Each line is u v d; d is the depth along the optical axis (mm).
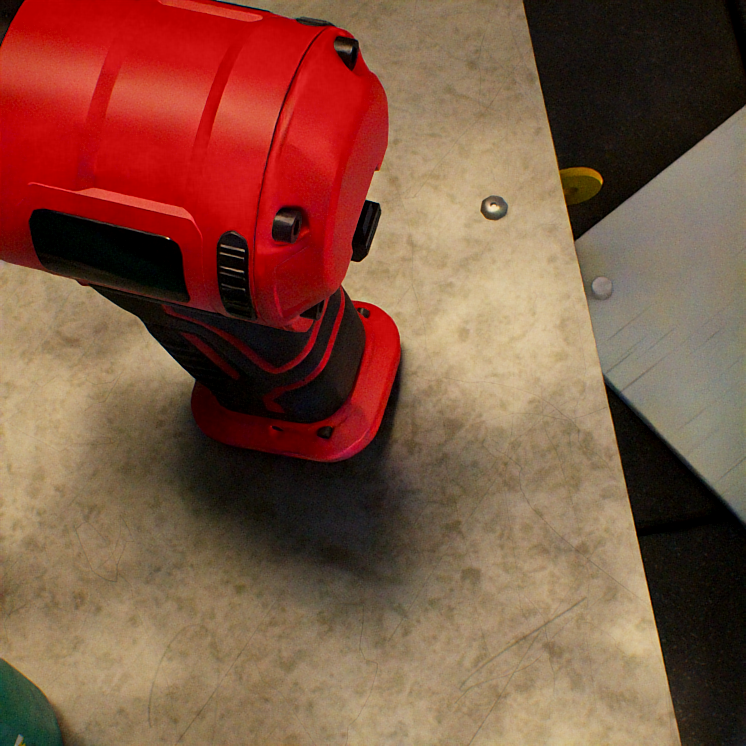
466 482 679
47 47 507
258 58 502
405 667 658
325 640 665
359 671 660
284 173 493
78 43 507
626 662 650
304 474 687
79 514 692
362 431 664
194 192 498
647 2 1796
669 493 1626
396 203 721
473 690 653
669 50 1775
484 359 695
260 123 494
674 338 1659
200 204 498
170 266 511
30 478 700
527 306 700
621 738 641
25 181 509
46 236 517
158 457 696
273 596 673
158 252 508
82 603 680
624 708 644
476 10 746
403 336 702
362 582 671
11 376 715
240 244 499
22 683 629
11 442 705
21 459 703
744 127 1722
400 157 728
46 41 508
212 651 668
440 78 738
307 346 622
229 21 518
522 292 702
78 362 714
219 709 661
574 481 674
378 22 750
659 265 1685
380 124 532
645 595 657
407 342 701
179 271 511
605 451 677
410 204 720
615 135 1751
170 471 694
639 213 1705
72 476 698
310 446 666
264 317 522
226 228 499
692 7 1788
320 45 507
